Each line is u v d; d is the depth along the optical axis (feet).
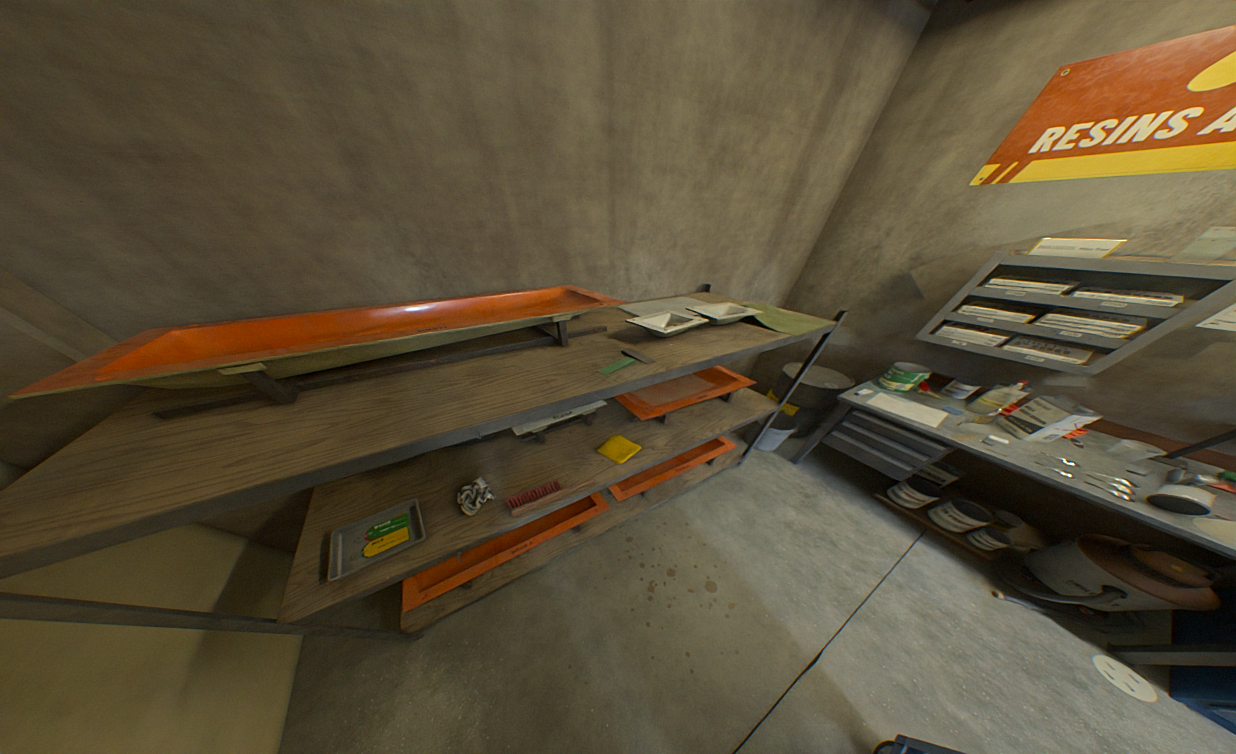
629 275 4.697
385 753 3.208
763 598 4.546
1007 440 4.321
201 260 2.450
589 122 3.121
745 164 4.390
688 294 5.489
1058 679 3.747
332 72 2.165
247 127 2.144
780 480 6.635
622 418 4.913
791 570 4.914
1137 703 3.561
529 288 4.020
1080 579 4.191
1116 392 4.298
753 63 3.524
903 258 5.561
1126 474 3.740
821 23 3.601
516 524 3.222
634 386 2.559
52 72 1.713
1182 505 3.147
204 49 1.883
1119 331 3.578
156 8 1.736
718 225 4.912
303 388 2.290
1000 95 4.077
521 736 3.317
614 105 3.129
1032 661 3.900
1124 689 3.663
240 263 2.568
